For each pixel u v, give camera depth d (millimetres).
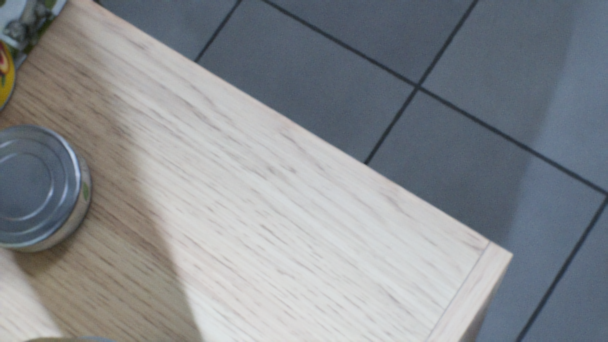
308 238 585
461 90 1450
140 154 616
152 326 585
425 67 1468
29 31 636
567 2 1462
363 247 578
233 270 587
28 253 610
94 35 645
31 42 644
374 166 1438
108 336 587
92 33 645
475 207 1399
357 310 569
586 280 1347
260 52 1516
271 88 1497
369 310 568
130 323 587
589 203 1375
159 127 619
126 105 627
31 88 641
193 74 626
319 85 1486
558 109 1419
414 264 571
